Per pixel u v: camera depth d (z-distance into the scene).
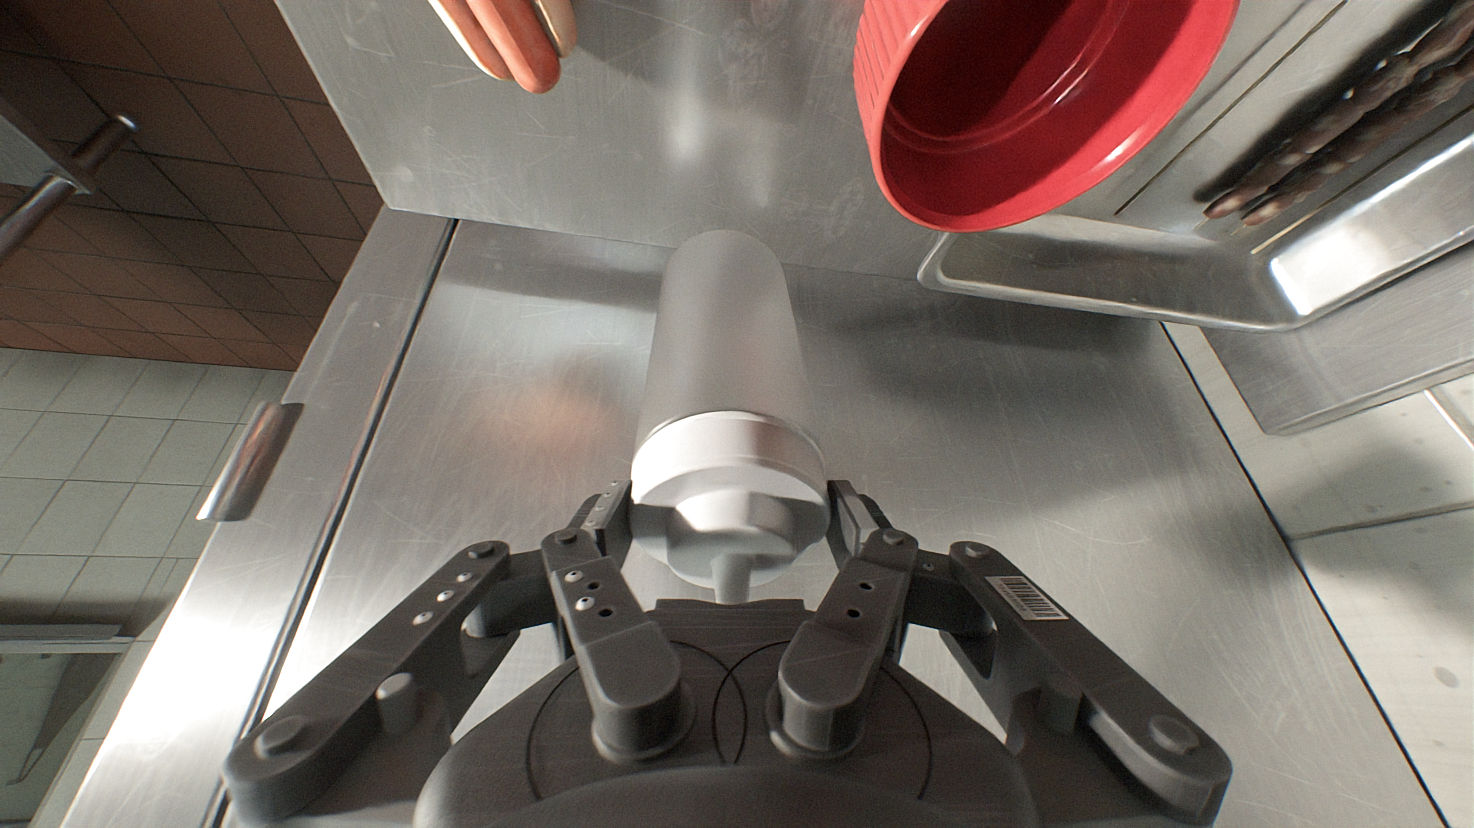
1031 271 0.272
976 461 0.300
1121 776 0.066
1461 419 0.255
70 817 0.161
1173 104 0.127
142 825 0.163
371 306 0.274
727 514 0.132
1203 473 0.332
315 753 0.063
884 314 0.348
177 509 1.627
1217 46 0.114
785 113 0.223
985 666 0.102
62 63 0.939
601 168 0.247
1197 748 0.063
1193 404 0.365
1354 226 0.266
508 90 0.213
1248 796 0.235
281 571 0.205
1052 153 0.159
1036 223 0.277
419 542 0.219
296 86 0.980
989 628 0.110
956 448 0.302
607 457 0.256
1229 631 0.277
